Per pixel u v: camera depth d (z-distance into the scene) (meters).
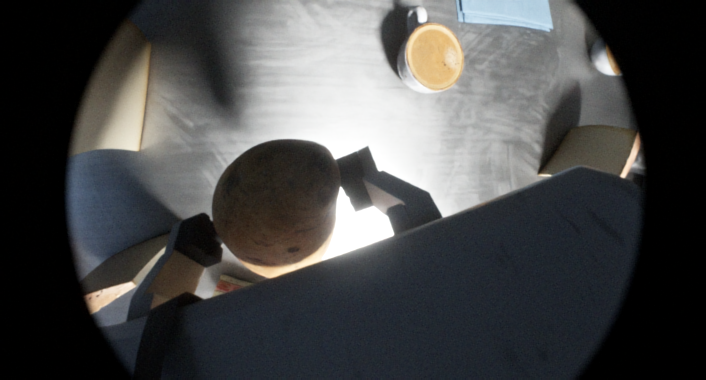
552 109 0.343
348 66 0.260
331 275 0.057
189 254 0.097
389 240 0.058
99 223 0.226
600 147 0.299
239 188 0.074
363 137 0.280
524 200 0.053
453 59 0.242
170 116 0.227
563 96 0.345
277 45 0.238
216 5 0.215
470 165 0.324
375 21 0.257
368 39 0.259
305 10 0.237
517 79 0.317
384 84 0.274
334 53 0.254
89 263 0.229
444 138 0.306
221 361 0.051
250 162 0.074
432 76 0.240
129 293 0.248
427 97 0.290
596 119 0.376
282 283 0.060
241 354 0.051
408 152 0.298
